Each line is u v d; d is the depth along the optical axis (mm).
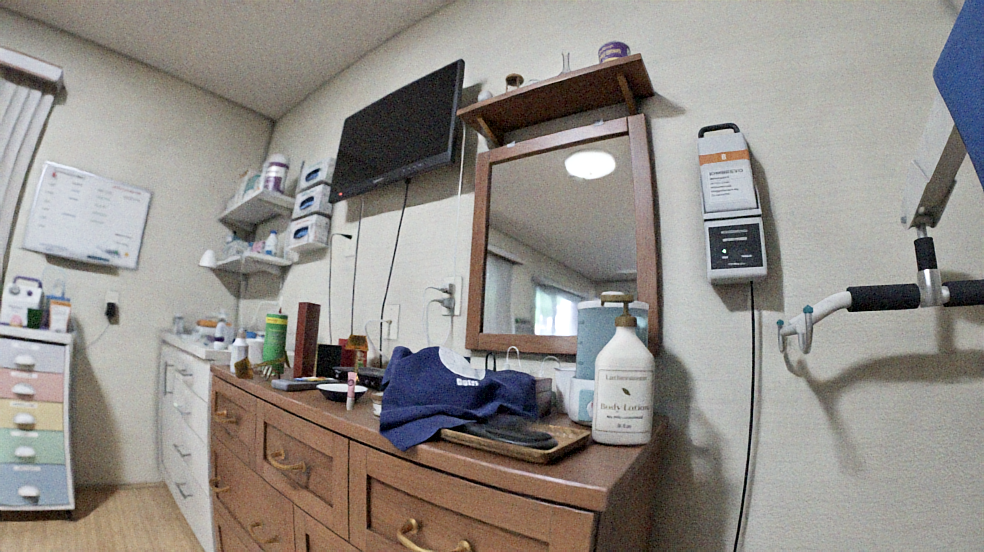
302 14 1393
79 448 1183
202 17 1285
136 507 1214
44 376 904
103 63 1274
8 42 782
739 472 607
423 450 446
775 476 566
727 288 687
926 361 433
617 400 483
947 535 325
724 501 610
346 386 770
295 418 640
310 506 582
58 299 1079
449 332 1070
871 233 527
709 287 708
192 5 1197
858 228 544
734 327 667
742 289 669
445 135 1060
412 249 1214
